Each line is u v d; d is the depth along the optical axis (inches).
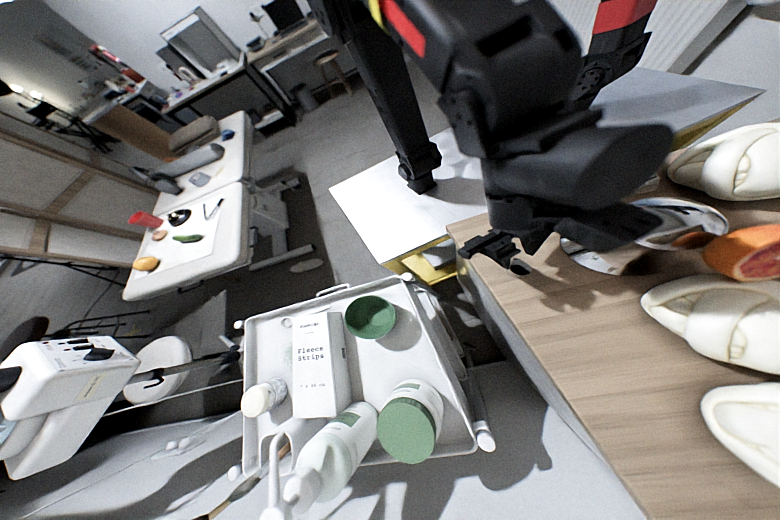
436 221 17.89
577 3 38.13
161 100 85.17
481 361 38.03
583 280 11.60
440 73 6.17
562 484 11.47
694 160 10.94
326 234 64.78
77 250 41.13
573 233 6.75
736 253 7.00
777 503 7.09
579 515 9.77
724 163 9.82
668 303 8.91
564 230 6.93
